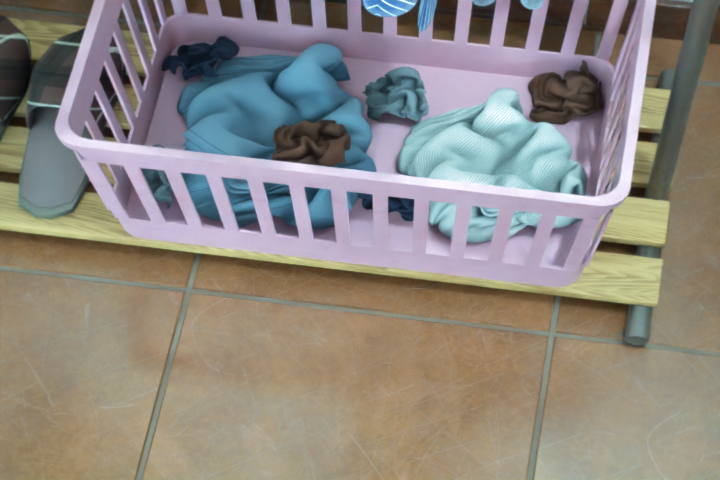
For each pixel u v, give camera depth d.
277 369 2.095
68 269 2.162
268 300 2.141
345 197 1.944
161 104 2.217
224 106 2.158
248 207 2.092
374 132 2.193
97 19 1.979
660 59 2.294
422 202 1.928
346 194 2.074
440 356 2.101
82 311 2.135
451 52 2.209
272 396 2.079
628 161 1.883
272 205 2.075
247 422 2.064
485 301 2.133
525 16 2.308
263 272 2.156
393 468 2.035
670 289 2.138
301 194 1.952
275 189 2.112
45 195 2.146
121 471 2.038
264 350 2.107
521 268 2.056
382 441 2.051
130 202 2.151
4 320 2.131
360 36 2.207
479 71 2.232
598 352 2.100
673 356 2.096
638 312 2.092
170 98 2.221
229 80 2.177
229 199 2.099
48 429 2.064
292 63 2.162
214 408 2.073
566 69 2.205
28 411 2.075
